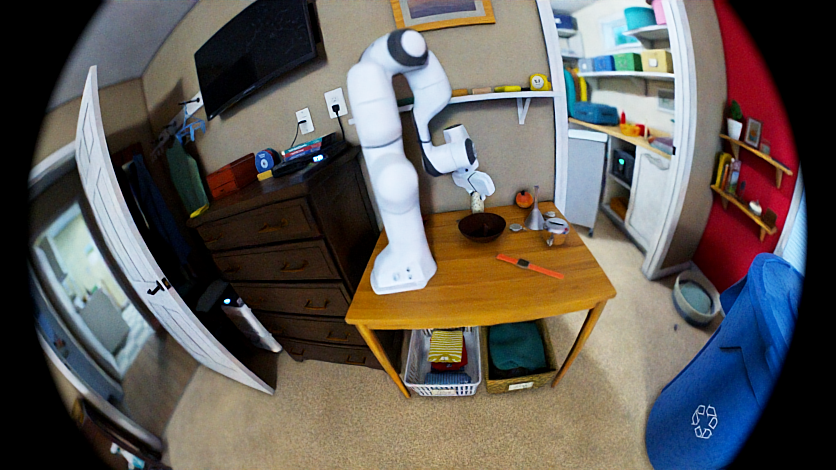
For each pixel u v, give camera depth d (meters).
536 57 0.683
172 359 1.292
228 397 1.046
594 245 1.676
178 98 0.838
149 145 0.955
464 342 1.199
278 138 0.989
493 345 1.022
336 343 1.078
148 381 0.988
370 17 0.669
